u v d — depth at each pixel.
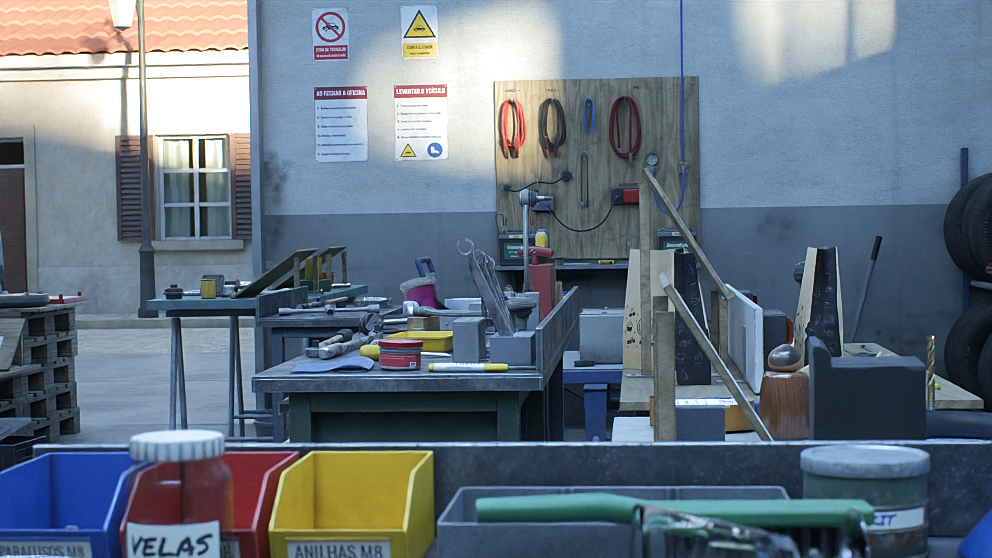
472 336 2.987
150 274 20.311
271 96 9.083
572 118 8.928
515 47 8.958
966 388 8.369
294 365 3.081
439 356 3.233
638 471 1.367
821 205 8.851
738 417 2.755
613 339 6.625
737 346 3.686
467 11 8.972
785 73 8.840
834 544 1.141
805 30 8.822
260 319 5.651
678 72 8.888
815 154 8.843
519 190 8.902
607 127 8.914
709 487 1.349
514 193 8.971
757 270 8.893
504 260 8.799
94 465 1.395
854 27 8.799
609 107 8.909
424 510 1.313
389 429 2.938
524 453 1.374
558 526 1.197
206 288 6.780
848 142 8.825
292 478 1.293
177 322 6.904
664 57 8.891
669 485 1.365
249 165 21.235
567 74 8.939
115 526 1.252
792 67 8.835
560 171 8.945
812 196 8.853
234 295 6.730
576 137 8.931
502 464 1.376
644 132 8.898
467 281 9.030
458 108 8.997
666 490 1.347
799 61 8.831
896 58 8.787
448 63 8.992
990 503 1.343
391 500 1.375
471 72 8.984
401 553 1.218
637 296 3.770
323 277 7.946
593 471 1.370
